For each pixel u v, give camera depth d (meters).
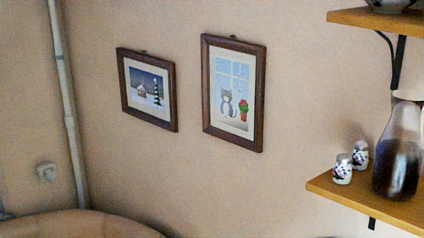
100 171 2.118
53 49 1.920
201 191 1.689
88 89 1.959
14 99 1.866
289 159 1.372
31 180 2.027
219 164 1.579
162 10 1.516
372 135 1.171
